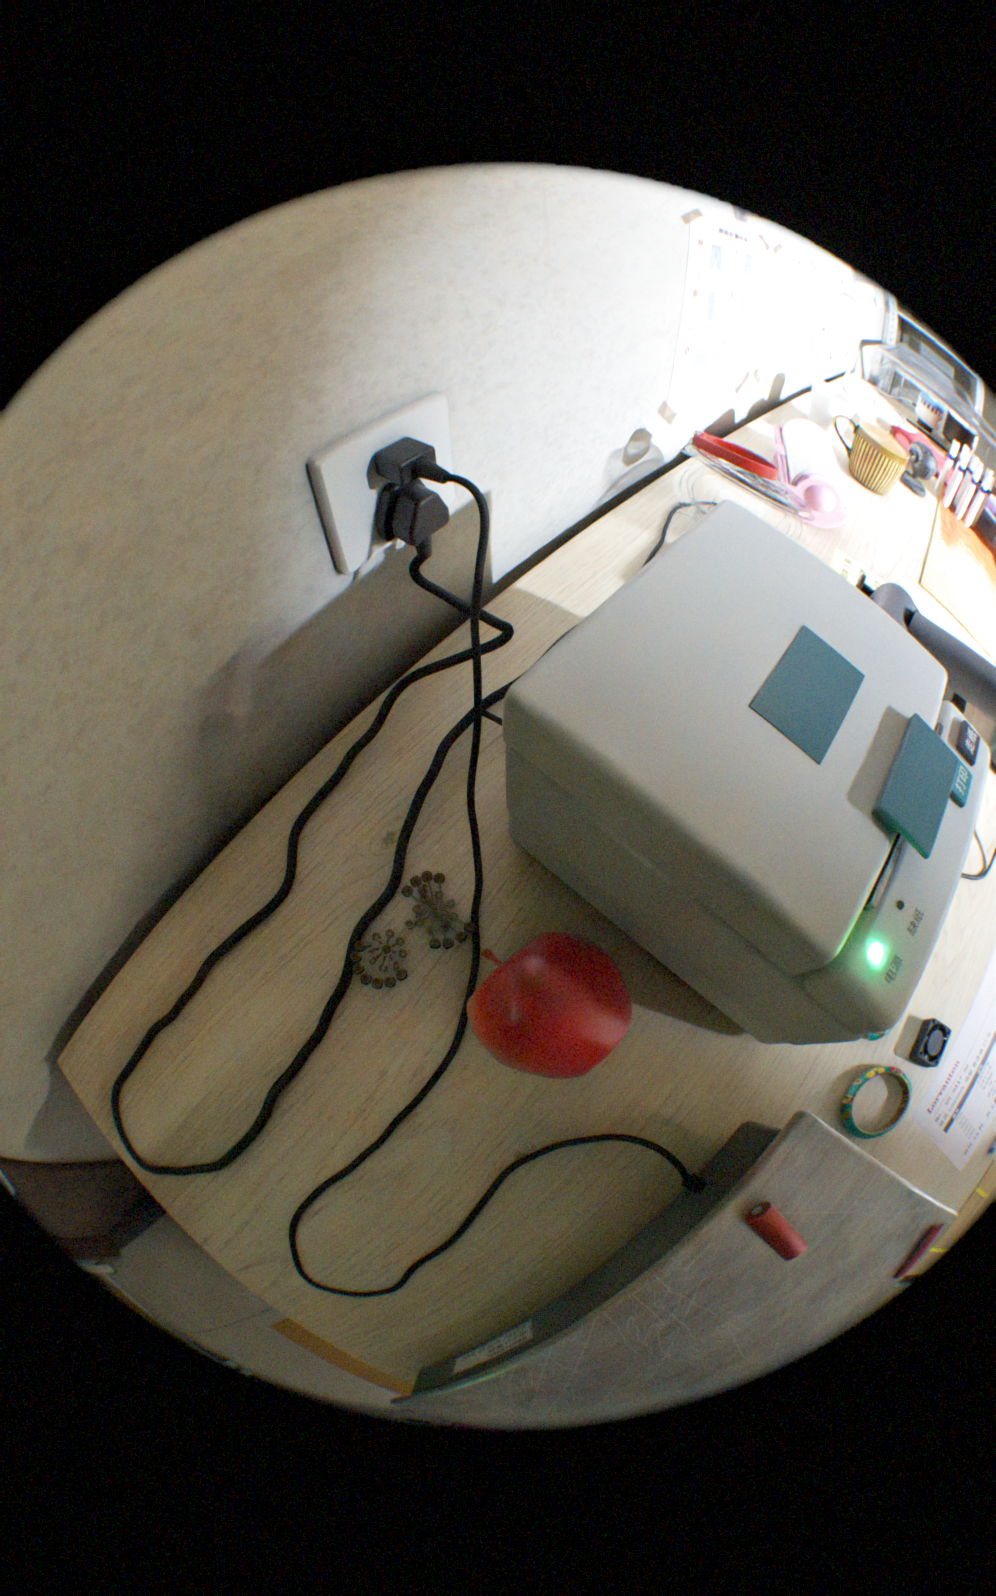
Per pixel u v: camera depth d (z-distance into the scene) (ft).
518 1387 0.456
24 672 0.540
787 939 0.606
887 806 0.608
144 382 0.397
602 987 0.849
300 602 0.976
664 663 0.708
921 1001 1.002
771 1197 0.629
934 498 1.827
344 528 0.893
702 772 0.651
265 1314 2.554
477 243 0.534
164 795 0.982
